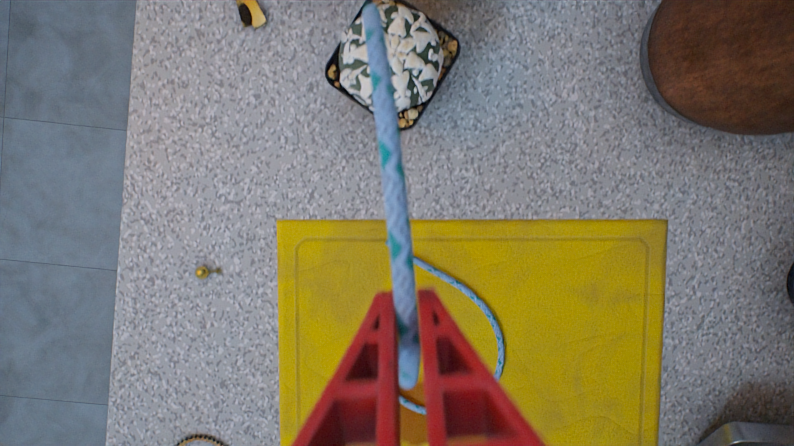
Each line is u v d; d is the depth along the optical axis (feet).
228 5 1.361
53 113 4.279
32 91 4.259
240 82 1.377
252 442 1.453
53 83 4.261
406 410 1.448
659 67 1.267
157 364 1.426
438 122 1.405
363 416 0.353
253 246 1.412
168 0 1.355
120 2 4.232
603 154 1.429
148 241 1.400
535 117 1.414
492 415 0.340
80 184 4.331
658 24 1.255
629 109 1.422
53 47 4.239
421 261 1.403
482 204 1.427
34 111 4.272
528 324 1.443
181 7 1.357
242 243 1.410
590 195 1.436
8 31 4.216
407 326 0.421
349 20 1.376
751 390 1.498
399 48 1.092
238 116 1.384
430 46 1.114
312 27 1.374
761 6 0.961
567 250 1.431
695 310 1.473
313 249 1.404
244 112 1.384
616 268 1.440
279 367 1.424
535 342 1.448
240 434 1.450
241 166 1.394
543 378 1.456
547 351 1.451
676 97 1.256
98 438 4.500
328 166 1.403
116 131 4.309
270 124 1.389
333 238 1.404
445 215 1.425
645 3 1.402
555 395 1.462
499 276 1.429
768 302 1.479
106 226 4.365
